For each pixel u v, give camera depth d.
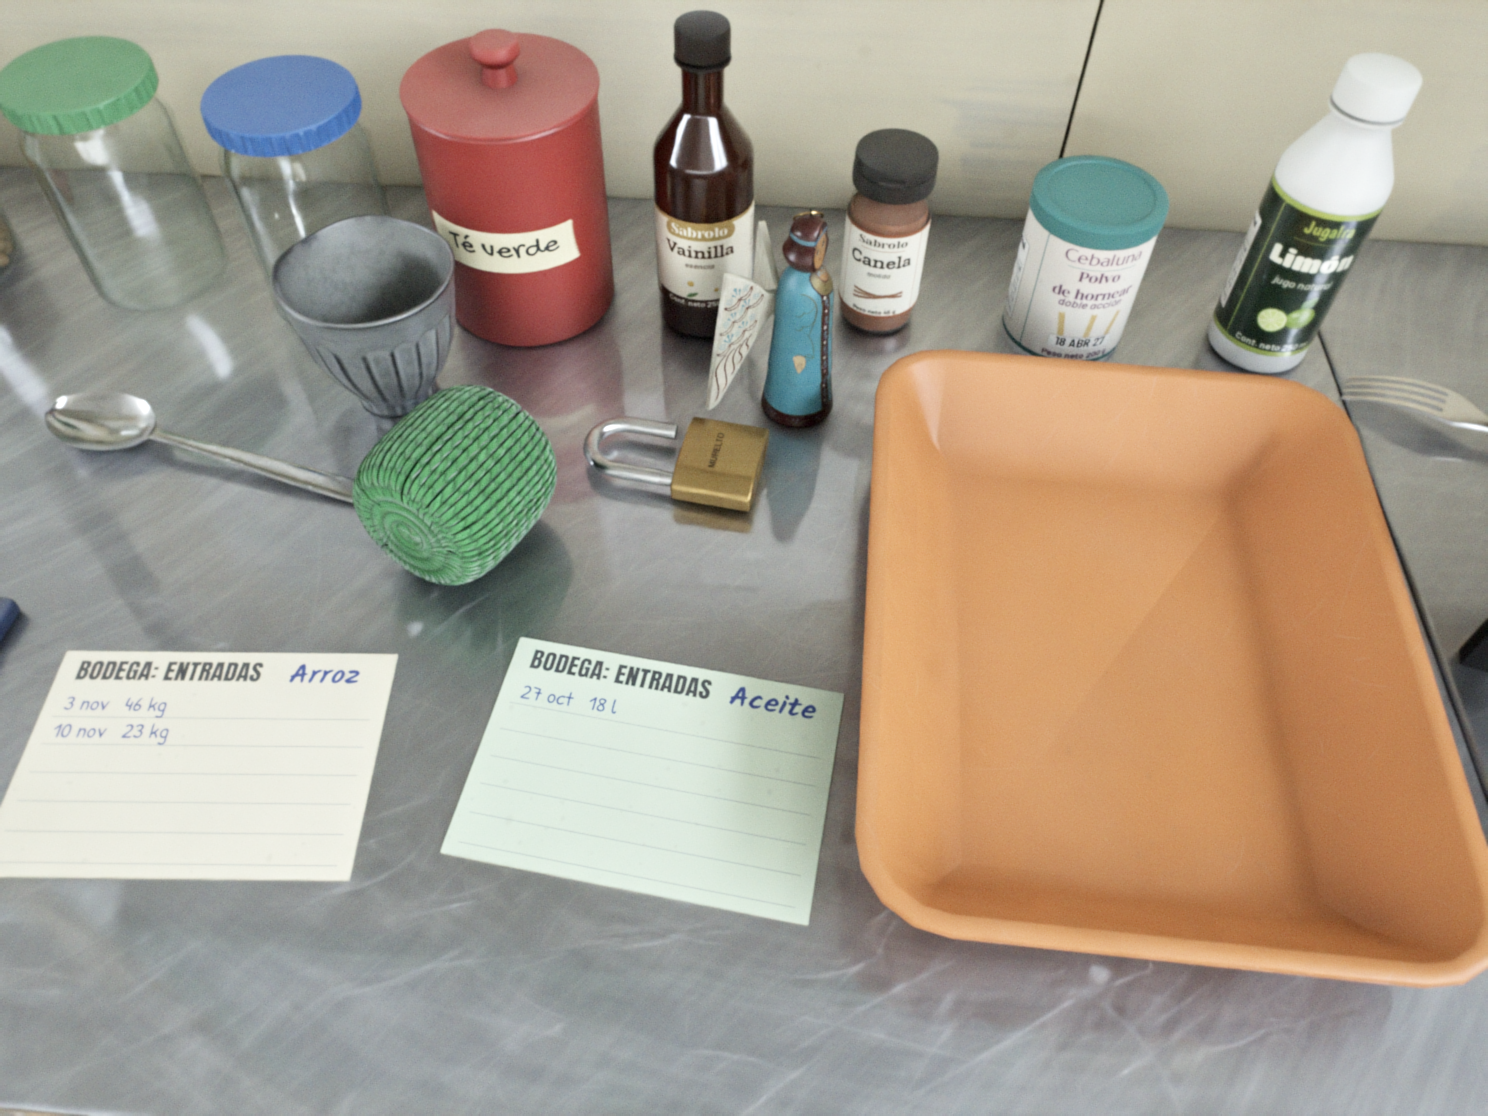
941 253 0.698
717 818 0.466
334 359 0.552
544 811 0.466
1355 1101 0.404
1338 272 0.580
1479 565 0.554
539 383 0.623
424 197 0.726
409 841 0.459
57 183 0.731
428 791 0.473
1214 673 0.510
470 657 0.514
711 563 0.548
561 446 0.594
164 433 0.579
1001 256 0.697
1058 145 0.681
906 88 0.660
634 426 0.588
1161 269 0.691
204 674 0.504
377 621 0.525
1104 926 0.400
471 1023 0.416
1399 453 0.599
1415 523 0.570
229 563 0.544
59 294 0.664
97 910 0.440
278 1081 0.403
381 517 0.504
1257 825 0.465
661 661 0.514
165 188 0.729
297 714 0.493
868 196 0.584
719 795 0.472
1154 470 0.579
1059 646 0.518
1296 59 0.629
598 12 0.637
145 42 0.670
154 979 0.424
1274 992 0.427
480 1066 0.407
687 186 0.568
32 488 0.572
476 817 0.464
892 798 0.435
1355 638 0.491
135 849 0.454
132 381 0.620
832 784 0.477
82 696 0.496
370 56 0.668
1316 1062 0.412
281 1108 0.398
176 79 0.688
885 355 0.640
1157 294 0.677
